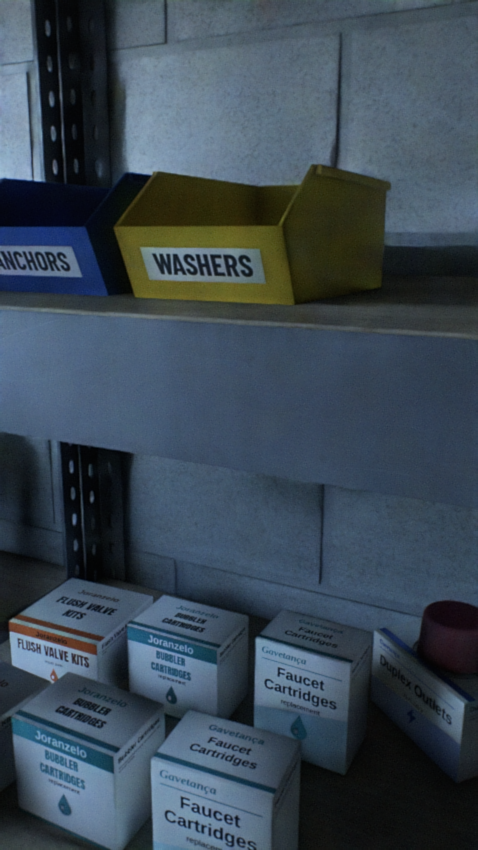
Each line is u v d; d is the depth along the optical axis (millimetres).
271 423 324
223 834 487
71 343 366
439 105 687
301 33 733
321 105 737
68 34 823
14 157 929
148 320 342
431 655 653
